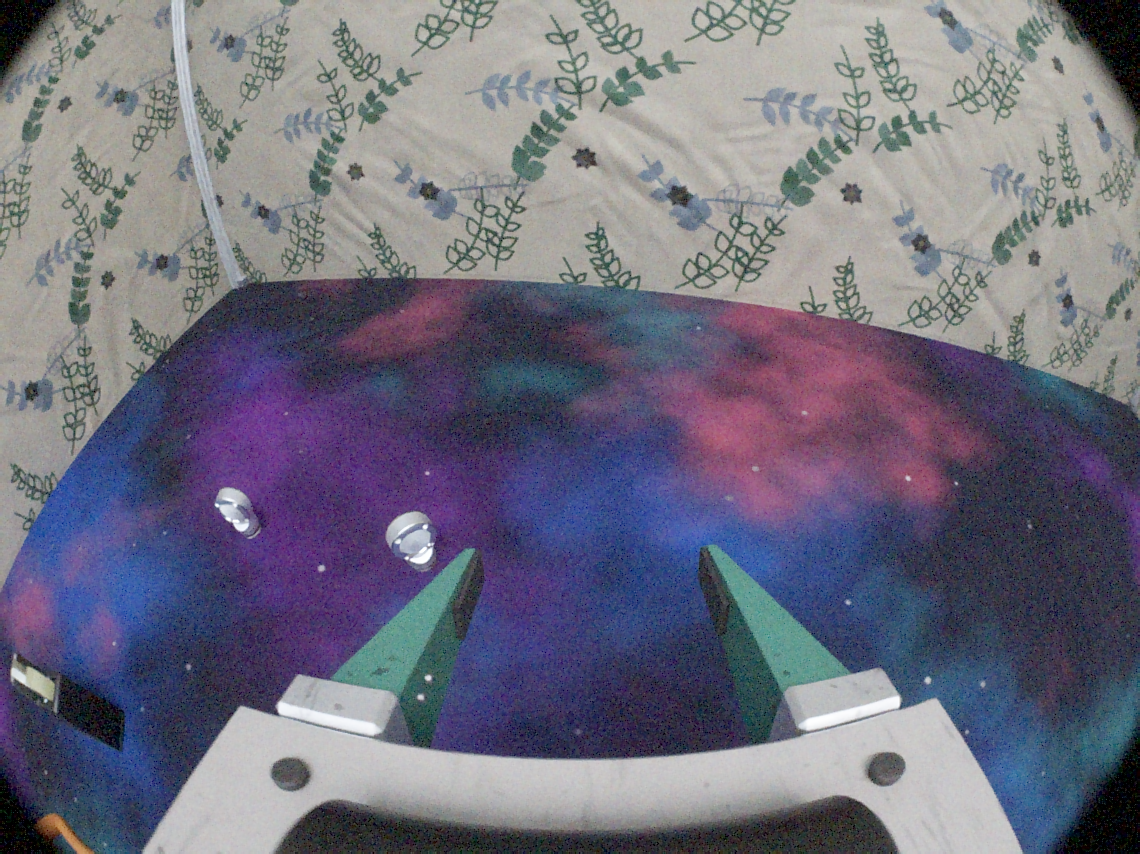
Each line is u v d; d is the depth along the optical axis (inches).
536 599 13.93
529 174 23.06
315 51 19.09
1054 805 4.44
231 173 25.40
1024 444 16.49
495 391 20.68
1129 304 13.52
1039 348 19.85
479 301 26.19
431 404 20.30
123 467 18.39
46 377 16.25
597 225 24.28
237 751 2.06
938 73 12.93
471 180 23.87
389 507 16.54
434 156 23.20
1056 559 11.81
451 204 25.08
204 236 27.59
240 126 22.78
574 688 11.92
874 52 13.79
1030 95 10.45
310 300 28.29
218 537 15.55
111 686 10.29
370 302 27.18
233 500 14.21
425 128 22.10
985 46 10.20
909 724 2.06
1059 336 18.56
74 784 6.35
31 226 12.36
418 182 24.44
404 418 19.78
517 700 11.72
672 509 15.98
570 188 23.16
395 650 3.86
